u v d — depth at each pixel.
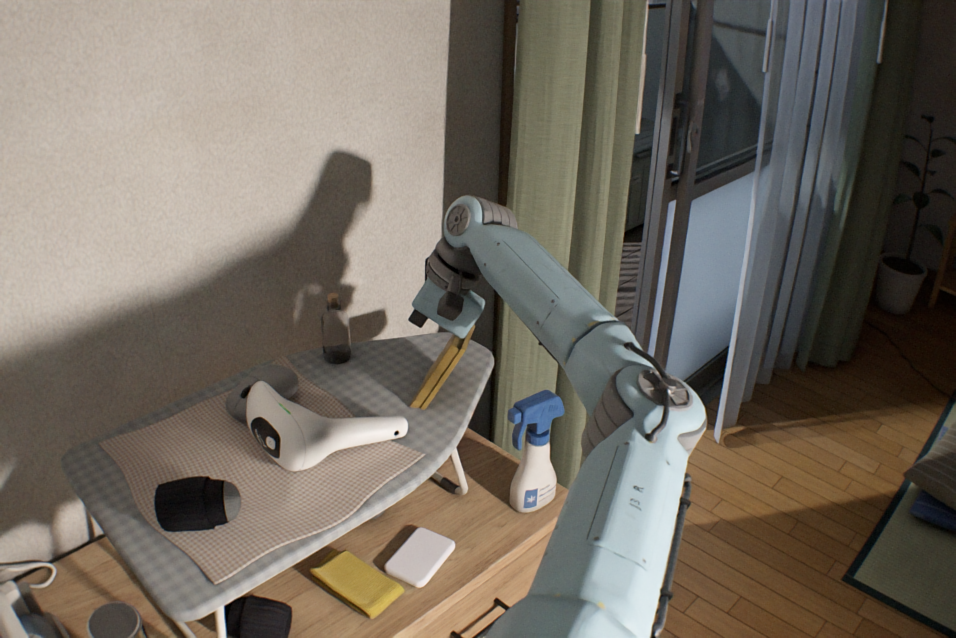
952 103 3.283
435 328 1.489
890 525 2.187
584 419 1.461
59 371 0.958
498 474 1.245
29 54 0.782
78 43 0.823
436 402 1.060
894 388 2.843
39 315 0.911
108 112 0.888
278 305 1.199
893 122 2.459
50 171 0.858
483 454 1.287
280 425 0.895
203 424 0.998
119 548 0.799
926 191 3.546
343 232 1.242
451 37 1.252
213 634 0.944
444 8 1.218
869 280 2.814
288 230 1.162
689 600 1.980
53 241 0.893
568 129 1.145
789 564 2.079
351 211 1.238
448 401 1.062
